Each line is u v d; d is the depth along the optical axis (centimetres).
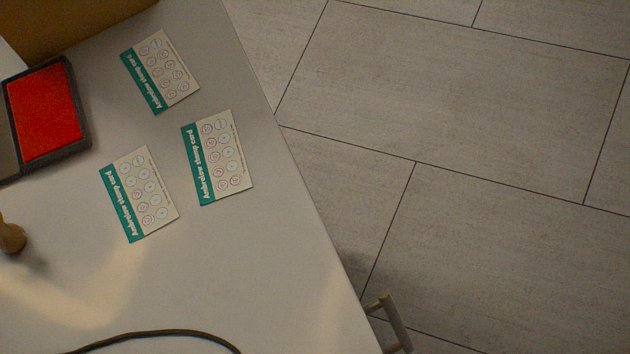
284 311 86.2
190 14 103.4
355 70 199.6
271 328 85.7
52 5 99.6
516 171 181.7
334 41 203.9
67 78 101.8
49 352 89.7
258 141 94.5
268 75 203.9
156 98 99.4
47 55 104.7
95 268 92.4
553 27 193.4
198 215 92.4
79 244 94.0
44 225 95.9
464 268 175.7
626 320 165.2
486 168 183.3
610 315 166.1
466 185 182.7
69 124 98.9
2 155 100.5
